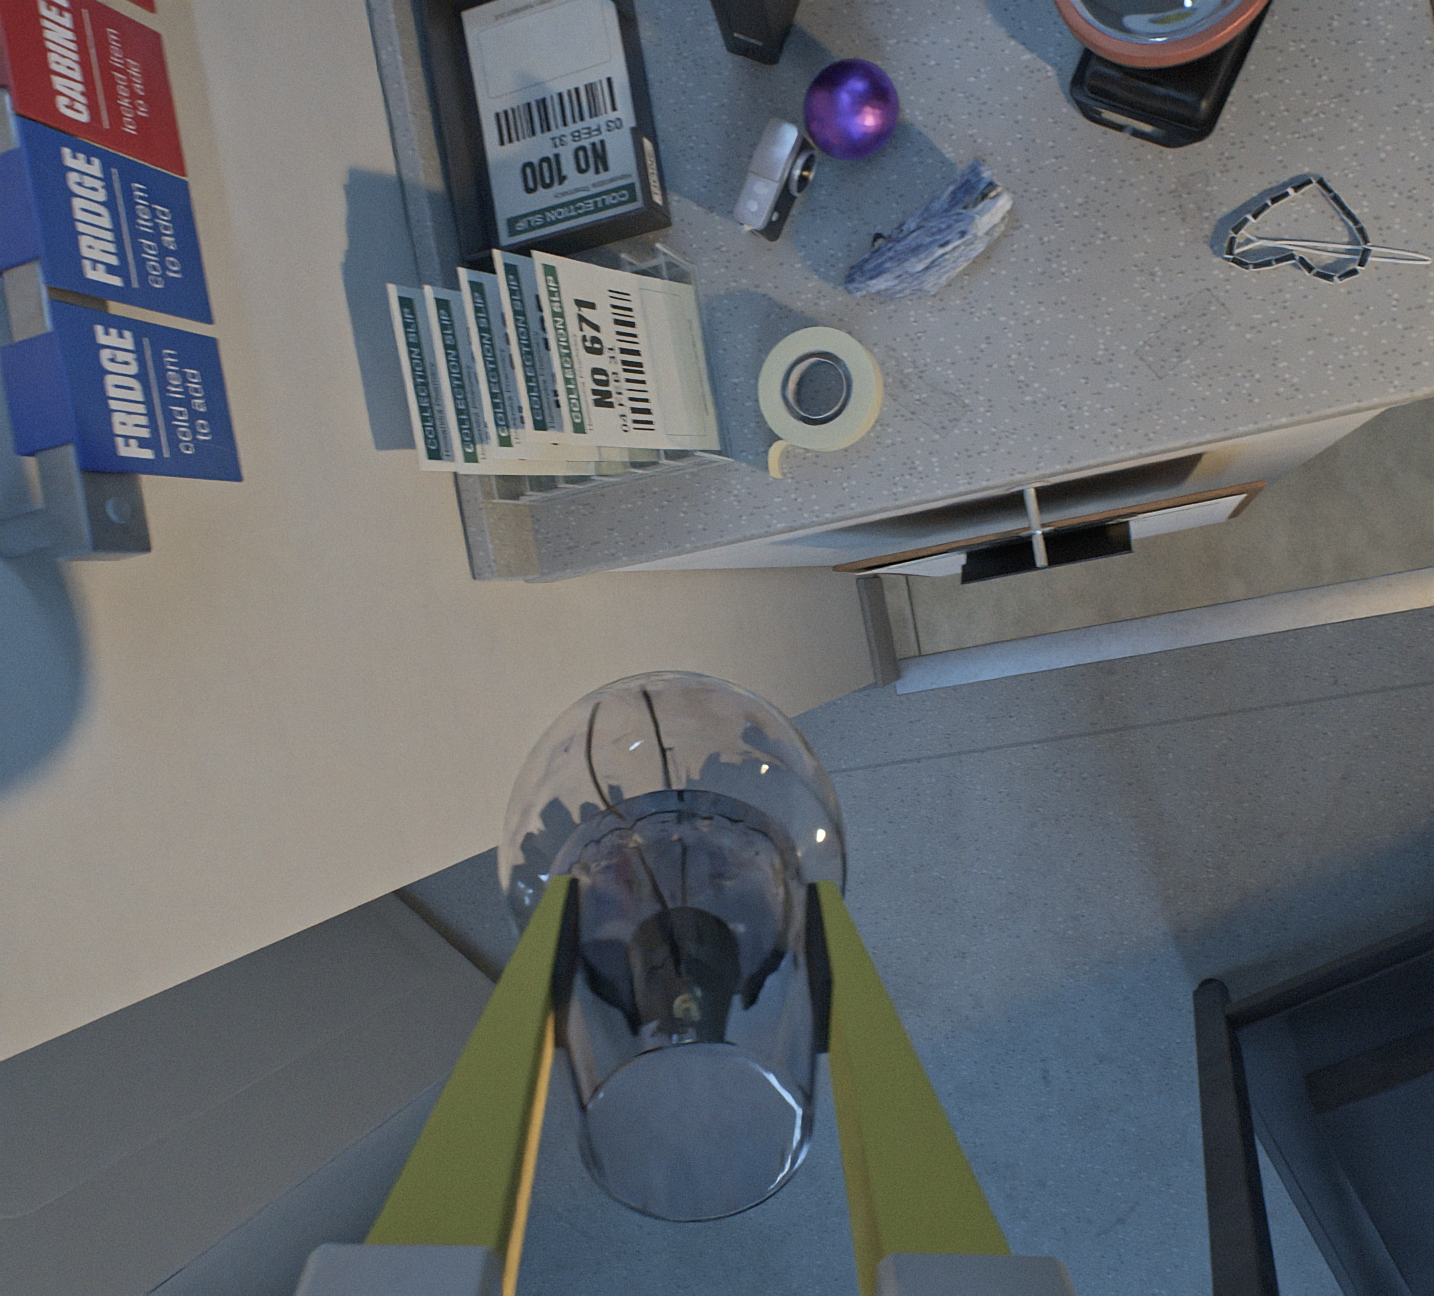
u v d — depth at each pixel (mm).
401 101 648
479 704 638
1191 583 1445
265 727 488
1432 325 561
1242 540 1427
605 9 662
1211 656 1442
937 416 626
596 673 771
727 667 994
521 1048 200
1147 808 1471
